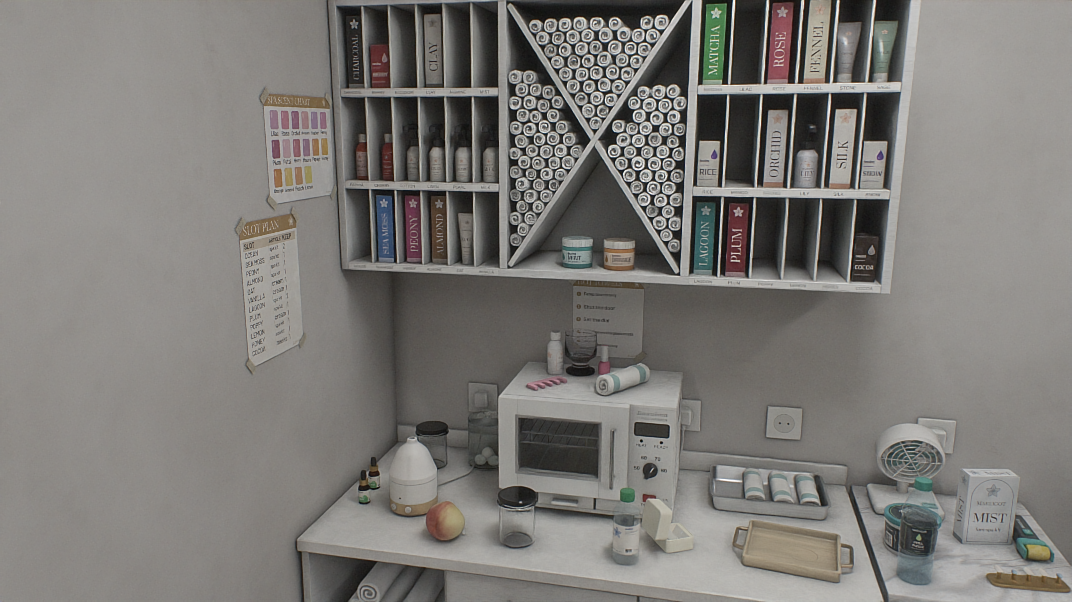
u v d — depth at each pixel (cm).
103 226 120.0
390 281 224.3
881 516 190.9
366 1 179.3
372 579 184.5
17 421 107.3
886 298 196.4
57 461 114.1
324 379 189.5
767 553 172.7
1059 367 190.8
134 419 128.5
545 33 173.0
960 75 183.0
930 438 187.6
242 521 159.6
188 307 139.8
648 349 212.7
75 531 118.1
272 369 167.1
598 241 208.9
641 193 175.9
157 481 134.6
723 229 201.0
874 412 202.7
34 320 109.0
